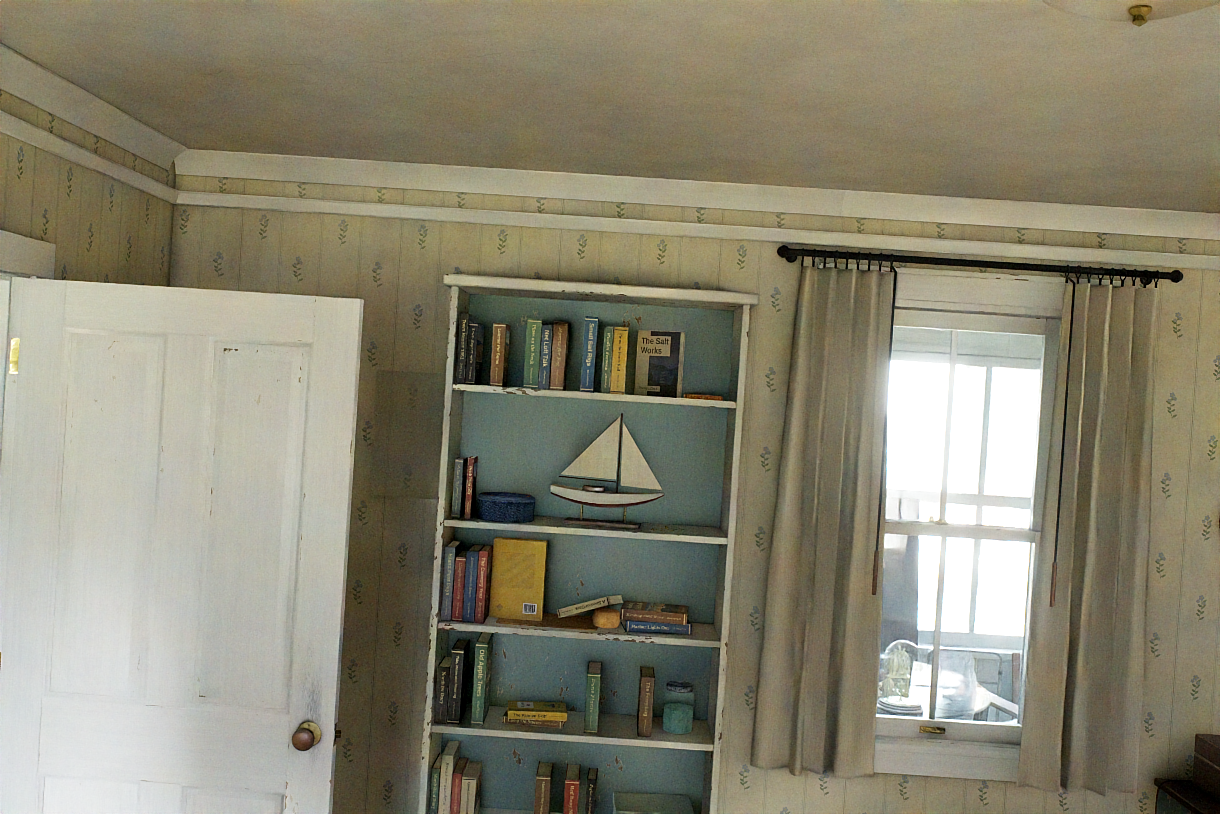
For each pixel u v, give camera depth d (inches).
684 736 147.43
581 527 145.66
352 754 156.53
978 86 100.21
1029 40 87.08
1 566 119.50
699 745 144.73
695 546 155.25
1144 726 155.37
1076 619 150.53
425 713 144.89
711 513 155.18
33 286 117.44
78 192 128.74
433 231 155.62
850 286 148.90
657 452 155.16
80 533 117.71
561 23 90.24
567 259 155.47
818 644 151.51
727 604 144.34
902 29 86.43
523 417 155.30
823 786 155.91
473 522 144.71
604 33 92.07
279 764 116.77
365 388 155.95
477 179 154.53
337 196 155.70
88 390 117.54
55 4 93.76
